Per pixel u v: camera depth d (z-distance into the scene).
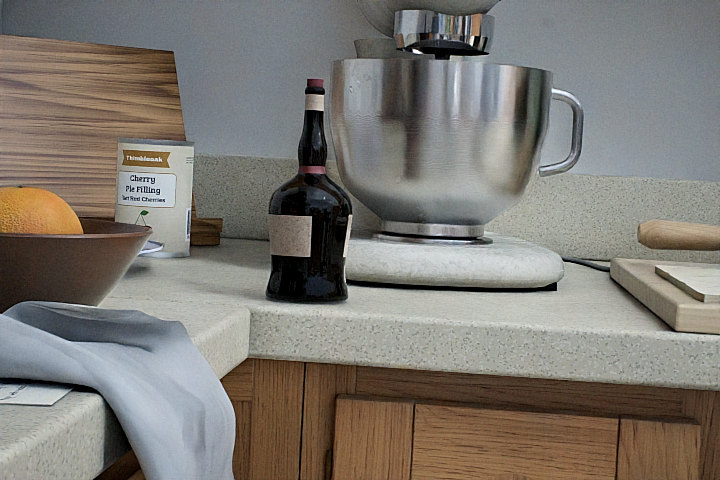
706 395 0.927
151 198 1.251
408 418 0.929
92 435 0.561
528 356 0.902
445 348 0.908
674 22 1.508
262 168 1.549
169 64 1.519
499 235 1.306
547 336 0.900
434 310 0.950
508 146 1.101
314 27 1.553
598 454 0.917
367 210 1.299
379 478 0.934
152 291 0.974
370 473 0.934
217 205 1.557
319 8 1.551
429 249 1.095
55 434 0.513
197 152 1.576
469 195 1.104
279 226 0.949
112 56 1.477
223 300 0.942
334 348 0.916
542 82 1.121
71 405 0.547
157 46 1.574
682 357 0.891
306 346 0.918
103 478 0.678
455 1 1.097
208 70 1.569
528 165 1.130
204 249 1.382
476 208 1.122
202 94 1.572
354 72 1.112
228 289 1.015
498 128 1.090
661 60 1.512
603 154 1.526
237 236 1.557
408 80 1.081
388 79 1.088
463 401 0.946
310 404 0.957
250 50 1.562
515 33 1.528
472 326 0.905
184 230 1.274
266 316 0.920
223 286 1.034
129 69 1.485
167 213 1.257
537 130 1.123
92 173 1.420
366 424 0.932
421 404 0.928
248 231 1.555
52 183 1.389
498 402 0.943
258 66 1.562
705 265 1.267
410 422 0.929
